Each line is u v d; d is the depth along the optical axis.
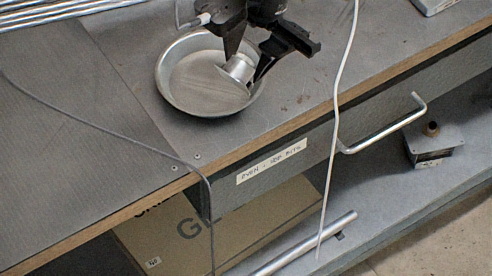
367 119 1.478
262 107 1.322
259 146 1.319
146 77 1.349
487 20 1.437
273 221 1.918
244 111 1.318
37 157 1.272
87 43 1.383
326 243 1.940
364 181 2.024
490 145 2.078
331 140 1.460
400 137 2.088
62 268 1.903
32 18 1.385
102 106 1.320
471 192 2.048
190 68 1.342
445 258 2.185
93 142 1.286
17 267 1.191
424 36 1.396
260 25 1.118
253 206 1.937
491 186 2.295
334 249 1.933
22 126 1.299
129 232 1.899
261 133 1.297
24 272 1.209
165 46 1.381
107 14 1.414
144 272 1.857
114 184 1.249
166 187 1.256
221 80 1.331
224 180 1.360
